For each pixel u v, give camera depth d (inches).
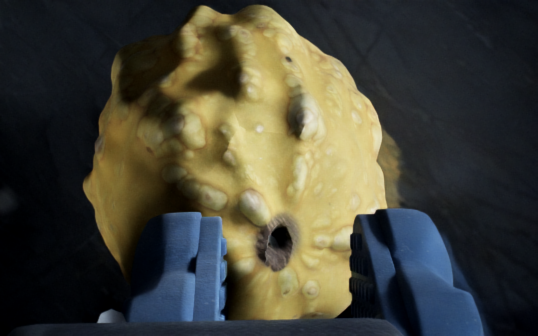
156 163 7.29
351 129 7.94
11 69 10.51
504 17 9.61
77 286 10.16
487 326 9.38
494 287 9.40
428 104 9.67
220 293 5.80
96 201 8.42
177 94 7.50
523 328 9.32
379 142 8.27
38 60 10.46
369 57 9.81
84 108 10.32
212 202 7.17
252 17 8.12
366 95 9.79
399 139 9.69
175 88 7.55
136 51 8.39
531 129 9.47
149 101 7.55
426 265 6.05
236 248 7.22
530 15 9.56
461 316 5.38
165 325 3.00
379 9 9.84
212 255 6.10
